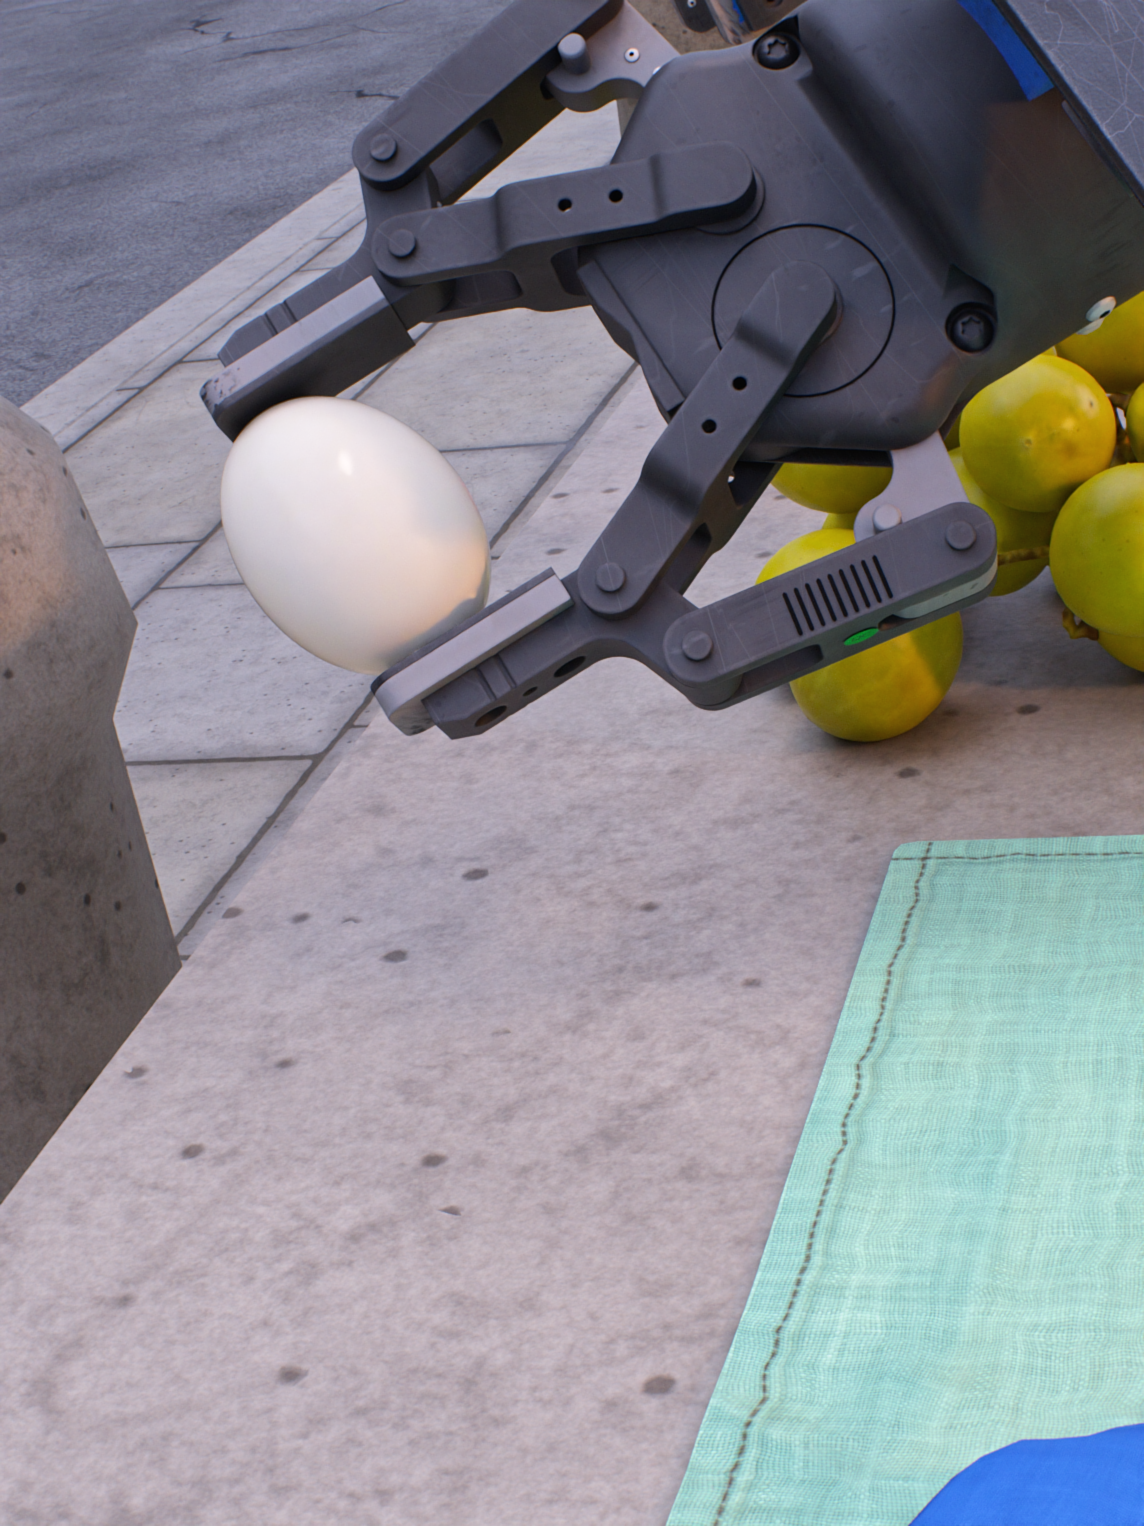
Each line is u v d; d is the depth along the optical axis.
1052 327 0.457
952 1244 0.394
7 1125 1.105
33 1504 0.370
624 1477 0.358
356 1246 0.420
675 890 0.515
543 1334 0.391
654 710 0.596
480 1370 0.385
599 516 0.721
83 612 1.072
